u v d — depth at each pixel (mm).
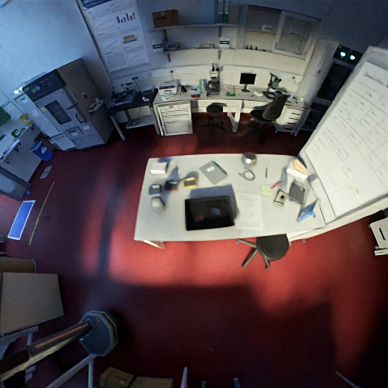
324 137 830
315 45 1280
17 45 910
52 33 980
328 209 877
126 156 2398
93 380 786
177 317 1224
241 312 1213
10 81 1279
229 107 2605
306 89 1834
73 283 1366
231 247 1576
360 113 490
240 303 1263
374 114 412
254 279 1377
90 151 2615
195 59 1781
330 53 1112
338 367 706
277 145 2361
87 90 1723
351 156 617
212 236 924
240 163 1209
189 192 1093
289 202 1005
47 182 2308
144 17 1129
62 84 1223
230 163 1213
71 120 1777
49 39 1029
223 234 926
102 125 2325
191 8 1078
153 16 1029
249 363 913
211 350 1024
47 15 780
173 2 1001
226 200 1042
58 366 804
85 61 1498
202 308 1266
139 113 2719
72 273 1432
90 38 1197
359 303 1001
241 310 1224
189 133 2568
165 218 1001
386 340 692
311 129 2395
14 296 727
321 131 849
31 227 1780
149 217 1010
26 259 1377
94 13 946
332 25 965
